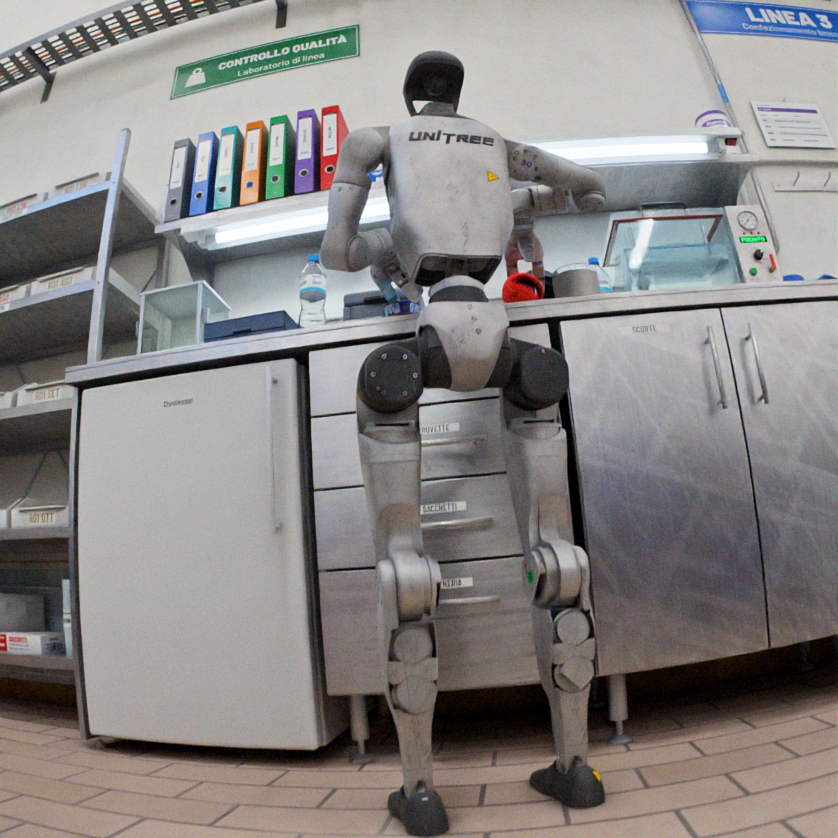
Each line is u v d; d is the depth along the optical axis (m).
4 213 1.918
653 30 2.204
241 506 1.357
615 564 1.243
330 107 1.906
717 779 0.869
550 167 1.183
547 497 1.031
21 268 2.251
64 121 2.479
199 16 2.448
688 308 1.352
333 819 0.896
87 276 1.794
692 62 2.150
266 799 1.001
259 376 1.417
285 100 2.310
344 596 1.293
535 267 1.458
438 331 1.001
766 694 1.398
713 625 1.190
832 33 2.126
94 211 1.993
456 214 1.047
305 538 1.355
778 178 2.002
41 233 2.052
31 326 1.991
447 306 1.013
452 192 1.053
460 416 1.346
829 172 1.907
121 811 0.875
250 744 1.243
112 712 1.288
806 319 1.300
